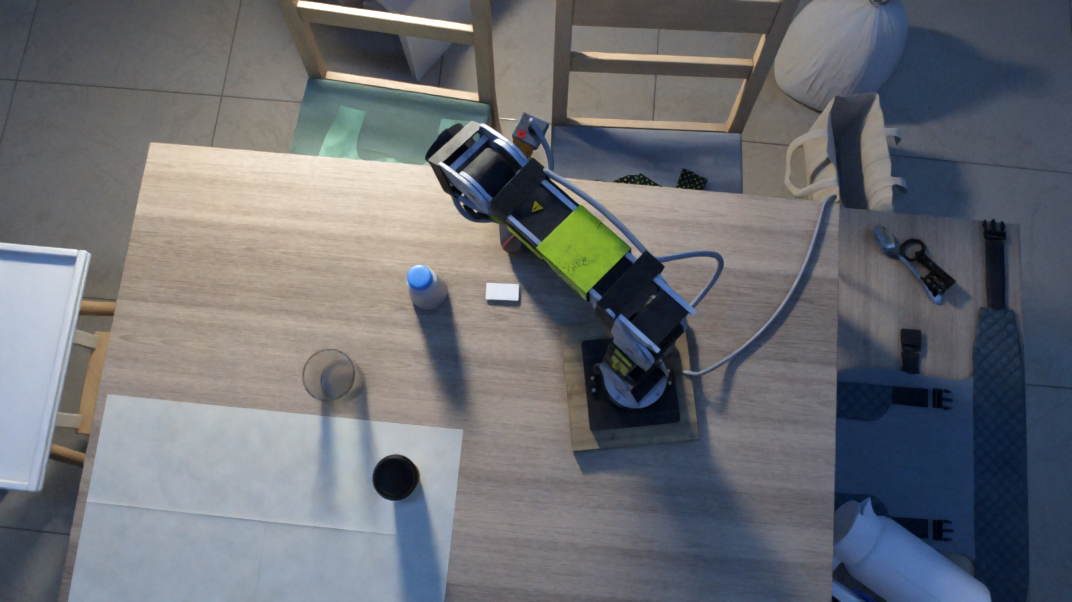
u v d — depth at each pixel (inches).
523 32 87.59
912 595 53.36
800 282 51.80
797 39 78.96
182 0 88.29
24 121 85.13
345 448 49.39
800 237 52.45
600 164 65.26
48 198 83.28
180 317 51.10
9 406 49.88
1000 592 58.31
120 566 47.80
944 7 88.60
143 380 50.22
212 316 51.12
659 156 65.42
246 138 84.80
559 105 63.75
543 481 49.05
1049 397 79.35
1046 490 77.40
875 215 64.76
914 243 64.28
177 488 48.81
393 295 51.48
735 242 52.35
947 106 86.02
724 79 86.52
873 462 60.29
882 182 73.66
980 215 83.40
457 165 35.96
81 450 77.75
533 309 51.33
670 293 31.99
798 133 85.24
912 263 63.92
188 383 50.20
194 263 51.86
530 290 51.60
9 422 49.67
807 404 50.13
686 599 47.61
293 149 65.47
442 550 48.14
